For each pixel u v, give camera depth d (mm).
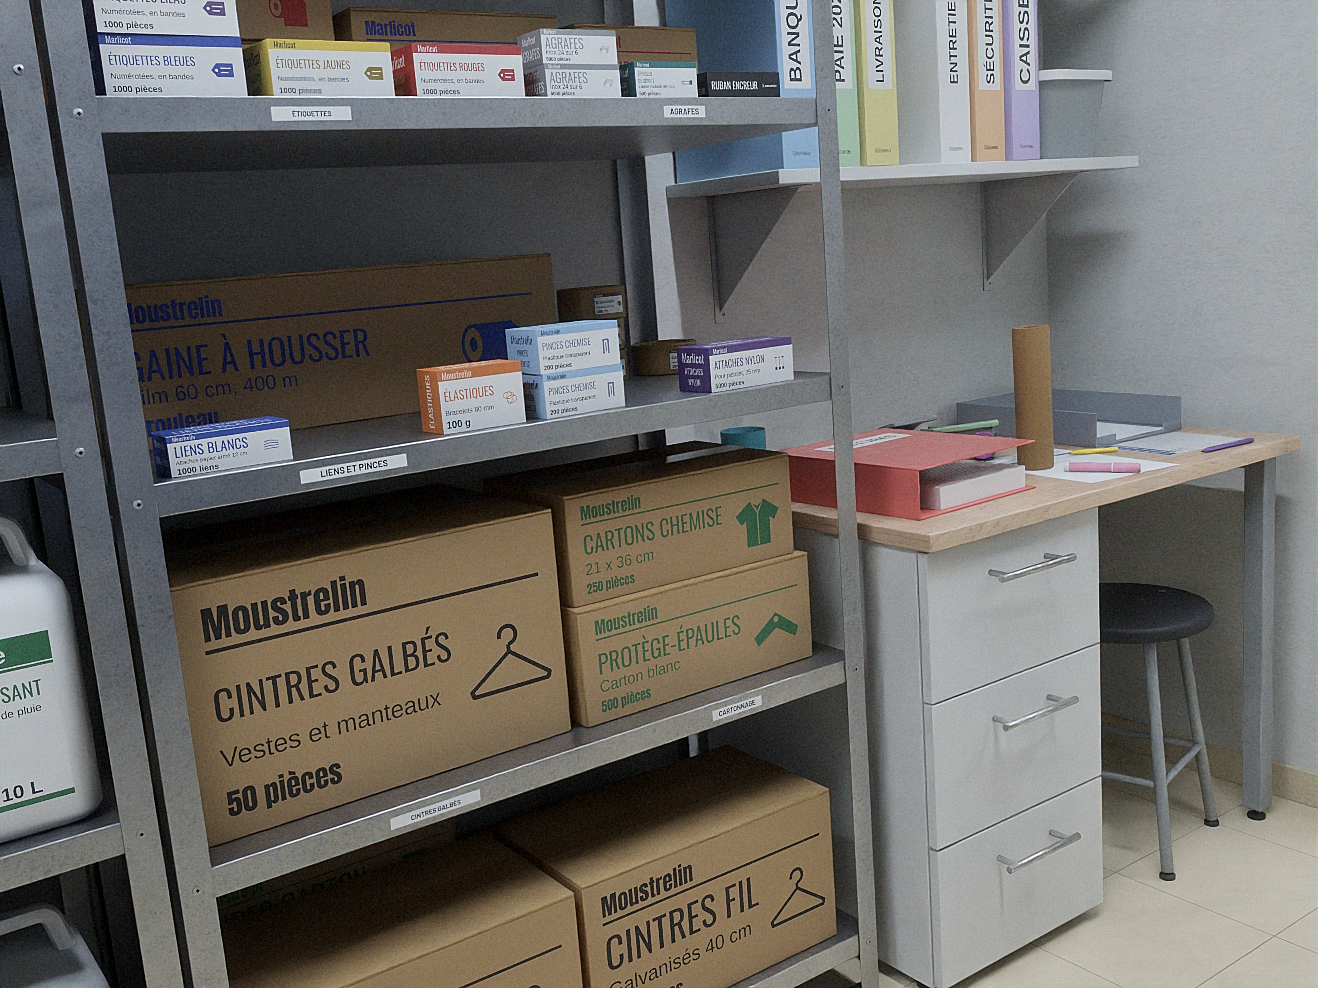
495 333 1826
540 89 1553
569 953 1698
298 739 1488
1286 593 2530
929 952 1995
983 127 2262
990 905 2032
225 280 1606
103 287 1264
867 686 2008
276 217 1863
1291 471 2480
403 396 1757
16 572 1318
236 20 1327
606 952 1741
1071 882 2150
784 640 1902
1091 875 2181
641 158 2168
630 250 2205
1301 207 2380
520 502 1713
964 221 2689
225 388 1620
